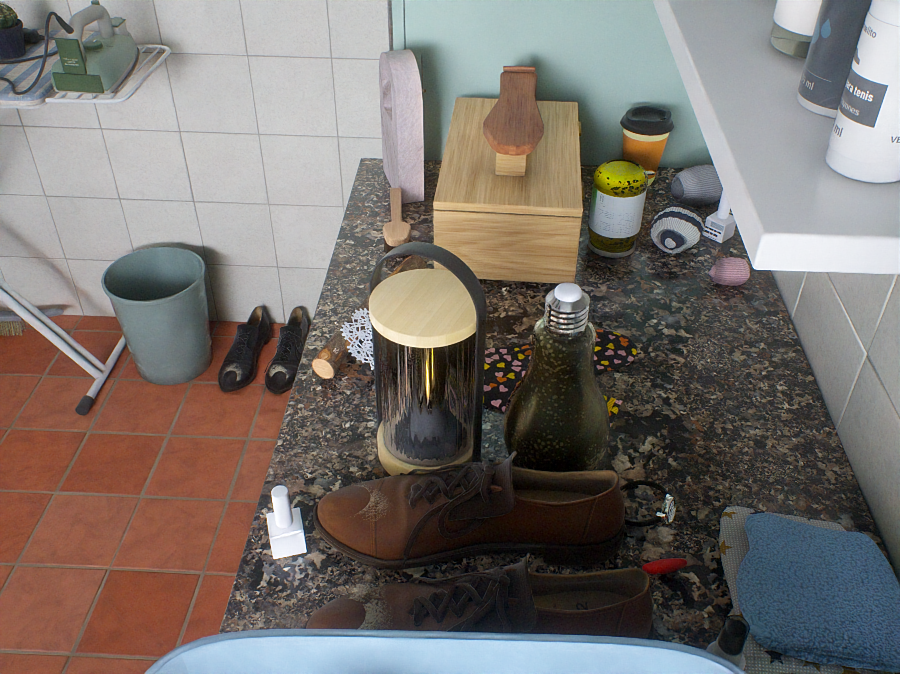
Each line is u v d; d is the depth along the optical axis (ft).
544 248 3.767
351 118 7.211
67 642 5.870
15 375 7.986
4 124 7.437
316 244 7.995
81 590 6.185
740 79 1.919
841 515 2.905
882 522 2.851
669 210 4.110
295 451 3.119
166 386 7.871
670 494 2.971
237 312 8.536
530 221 3.691
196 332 7.683
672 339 3.631
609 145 4.839
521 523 2.664
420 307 2.690
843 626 2.396
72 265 8.304
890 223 1.447
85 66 5.742
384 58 4.232
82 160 7.603
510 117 3.849
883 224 1.444
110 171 7.653
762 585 2.500
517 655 1.843
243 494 6.883
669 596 2.654
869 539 2.627
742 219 1.537
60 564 6.362
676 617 2.598
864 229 1.432
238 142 7.407
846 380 3.173
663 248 4.110
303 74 7.003
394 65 4.142
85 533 6.578
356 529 2.713
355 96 7.092
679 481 3.017
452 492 2.680
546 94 4.680
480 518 2.648
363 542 2.706
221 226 7.936
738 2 2.324
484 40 4.521
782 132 1.713
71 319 8.632
